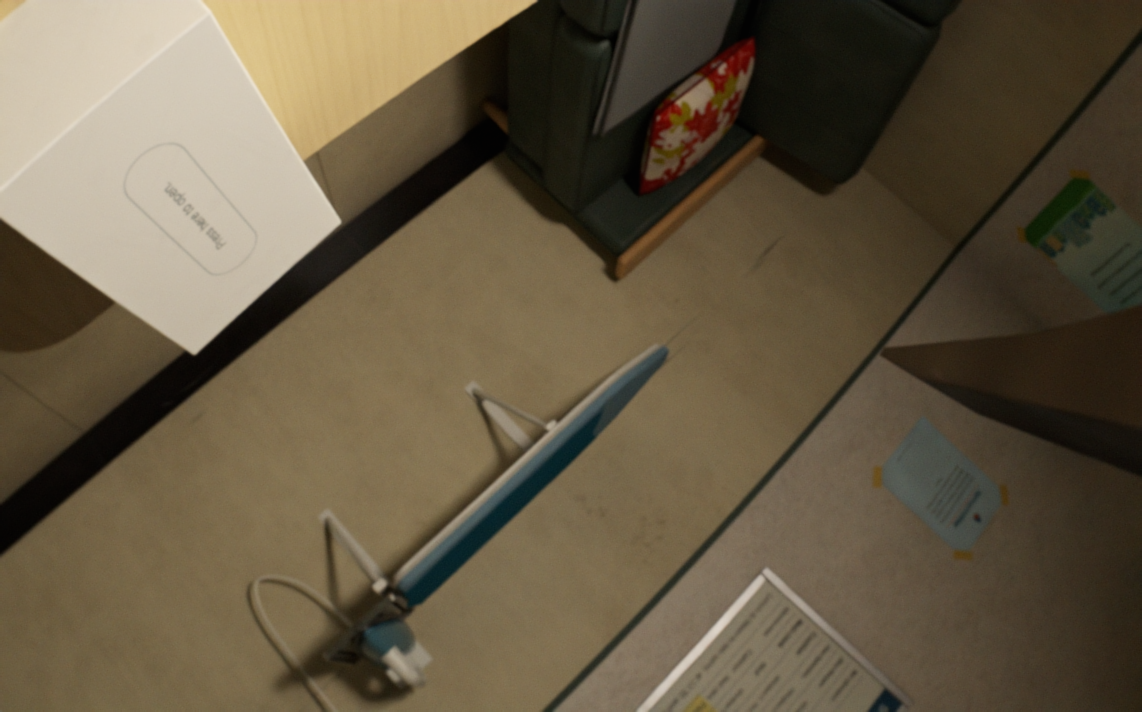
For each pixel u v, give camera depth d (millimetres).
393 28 543
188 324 443
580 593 1794
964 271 2295
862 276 2251
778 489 1953
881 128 1997
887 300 2224
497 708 1656
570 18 1613
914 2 1658
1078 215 1934
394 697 1641
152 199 359
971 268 2302
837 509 1943
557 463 1736
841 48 1866
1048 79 1782
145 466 1798
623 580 1817
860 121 1989
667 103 1880
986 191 2121
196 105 344
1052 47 1725
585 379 2033
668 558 1851
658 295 2159
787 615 1804
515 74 1939
